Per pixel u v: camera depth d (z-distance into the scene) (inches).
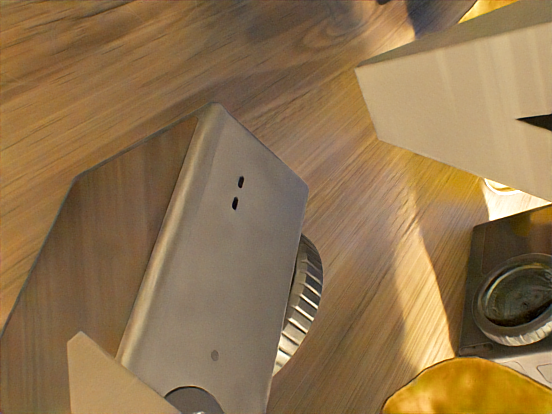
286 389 6.95
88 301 4.17
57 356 4.03
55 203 5.52
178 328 3.82
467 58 2.74
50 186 5.53
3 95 5.44
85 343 2.28
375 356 8.31
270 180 4.84
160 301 3.77
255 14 8.47
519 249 10.46
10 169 5.30
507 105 2.78
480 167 3.08
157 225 4.13
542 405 6.66
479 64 2.72
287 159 8.10
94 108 6.11
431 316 9.64
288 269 4.71
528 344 9.16
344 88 9.63
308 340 7.43
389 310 8.85
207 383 3.87
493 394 6.68
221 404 3.90
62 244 4.96
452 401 6.65
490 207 12.44
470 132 2.98
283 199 4.89
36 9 5.93
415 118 3.11
